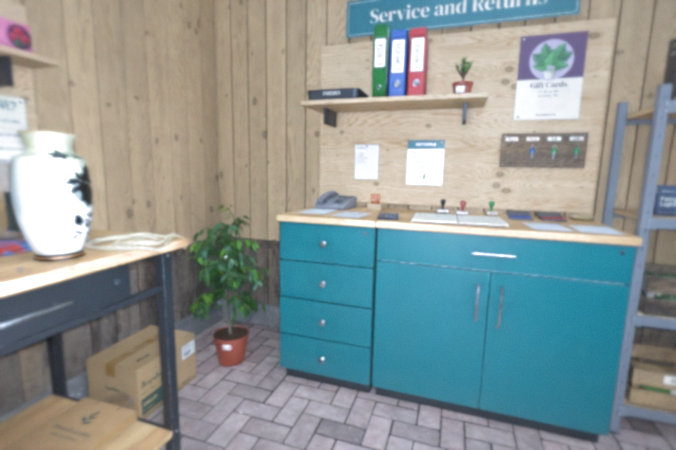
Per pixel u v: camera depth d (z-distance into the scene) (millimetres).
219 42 2477
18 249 1029
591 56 1796
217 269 2038
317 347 1883
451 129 2053
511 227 1547
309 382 1976
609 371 1460
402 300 1699
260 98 2434
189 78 2279
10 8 1352
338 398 1844
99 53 1711
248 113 2484
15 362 1463
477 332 1608
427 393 1723
